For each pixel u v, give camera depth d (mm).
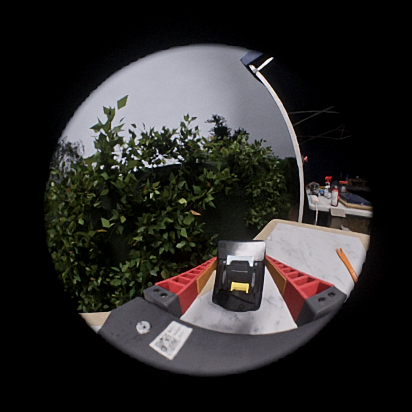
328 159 852
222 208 554
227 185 552
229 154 461
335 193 235
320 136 763
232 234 635
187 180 417
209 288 177
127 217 286
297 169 1950
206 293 163
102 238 217
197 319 100
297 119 774
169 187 311
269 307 89
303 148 1403
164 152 290
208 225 510
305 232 237
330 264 74
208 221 507
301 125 973
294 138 304
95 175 142
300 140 1364
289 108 606
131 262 237
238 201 632
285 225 342
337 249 81
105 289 173
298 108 509
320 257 114
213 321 94
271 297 108
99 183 198
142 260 273
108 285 194
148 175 322
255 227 827
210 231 522
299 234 246
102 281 155
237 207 632
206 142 371
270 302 98
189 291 52
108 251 231
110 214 241
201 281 71
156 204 297
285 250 213
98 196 201
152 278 351
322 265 92
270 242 278
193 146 312
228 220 594
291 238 249
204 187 407
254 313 90
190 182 426
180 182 333
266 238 309
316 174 1351
